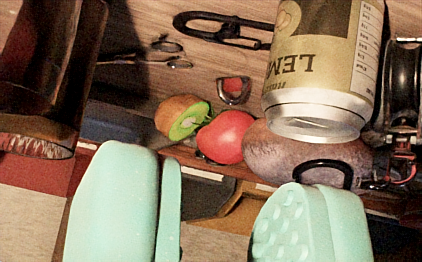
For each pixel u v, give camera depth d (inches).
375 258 47.91
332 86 16.73
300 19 17.59
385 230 47.03
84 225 3.70
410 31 20.85
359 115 17.09
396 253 46.15
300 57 17.15
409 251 45.08
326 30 17.23
